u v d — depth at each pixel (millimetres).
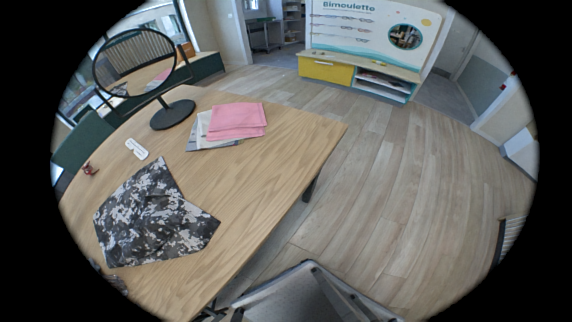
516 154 840
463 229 711
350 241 783
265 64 2303
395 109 1499
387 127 1325
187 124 338
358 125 1337
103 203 202
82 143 385
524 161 774
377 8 803
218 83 1939
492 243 554
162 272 143
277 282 541
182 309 104
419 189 951
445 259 606
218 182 246
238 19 1478
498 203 760
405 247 719
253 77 1976
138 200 215
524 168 807
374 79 1398
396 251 712
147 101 282
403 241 745
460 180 961
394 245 738
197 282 143
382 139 1237
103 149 306
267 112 348
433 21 641
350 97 1612
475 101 1525
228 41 1954
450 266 560
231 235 194
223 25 1646
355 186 996
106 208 196
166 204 211
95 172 252
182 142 302
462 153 1131
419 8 592
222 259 171
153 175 250
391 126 1334
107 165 268
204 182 245
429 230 762
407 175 1026
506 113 836
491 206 763
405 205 891
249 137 300
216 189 238
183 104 370
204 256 171
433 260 624
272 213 215
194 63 1630
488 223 679
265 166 263
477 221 719
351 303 445
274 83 1827
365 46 1282
